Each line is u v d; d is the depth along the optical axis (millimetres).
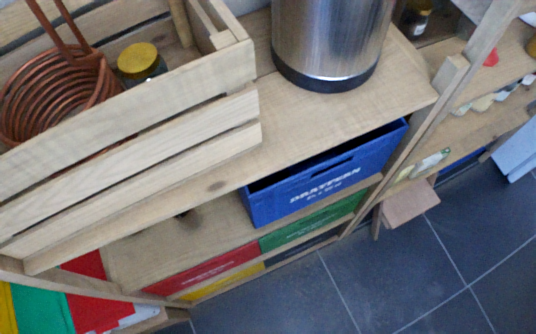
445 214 1841
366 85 621
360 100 606
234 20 371
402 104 601
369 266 1736
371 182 974
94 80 557
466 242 1763
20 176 335
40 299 992
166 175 497
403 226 1823
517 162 1751
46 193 383
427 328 1578
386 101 604
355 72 568
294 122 589
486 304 1605
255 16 712
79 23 518
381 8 447
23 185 349
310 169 703
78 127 326
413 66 641
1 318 958
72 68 525
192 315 1655
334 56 522
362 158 788
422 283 1681
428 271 1707
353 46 503
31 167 334
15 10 433
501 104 1097
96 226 517
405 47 664
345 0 421
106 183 435
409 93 611
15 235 440
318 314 1641
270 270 1662
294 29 504
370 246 1783
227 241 913
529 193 1869
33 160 327
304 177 726
